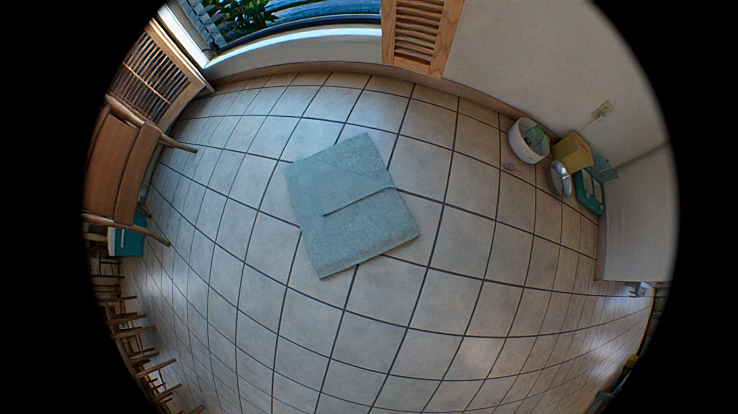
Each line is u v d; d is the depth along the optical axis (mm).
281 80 668
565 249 484
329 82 644
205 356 395
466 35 346
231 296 473
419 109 601
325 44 510
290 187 537
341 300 479
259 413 340
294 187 534
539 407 288
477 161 557
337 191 522
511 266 485
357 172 542
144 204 571
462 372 414
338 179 528
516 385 369
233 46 484
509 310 454
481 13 242
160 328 385
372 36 415
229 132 615
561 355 371
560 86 315
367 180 529
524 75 379
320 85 643
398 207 514
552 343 399
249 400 358
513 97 501
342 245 492
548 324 424
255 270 496
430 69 432
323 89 635
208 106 686
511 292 467
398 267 496
